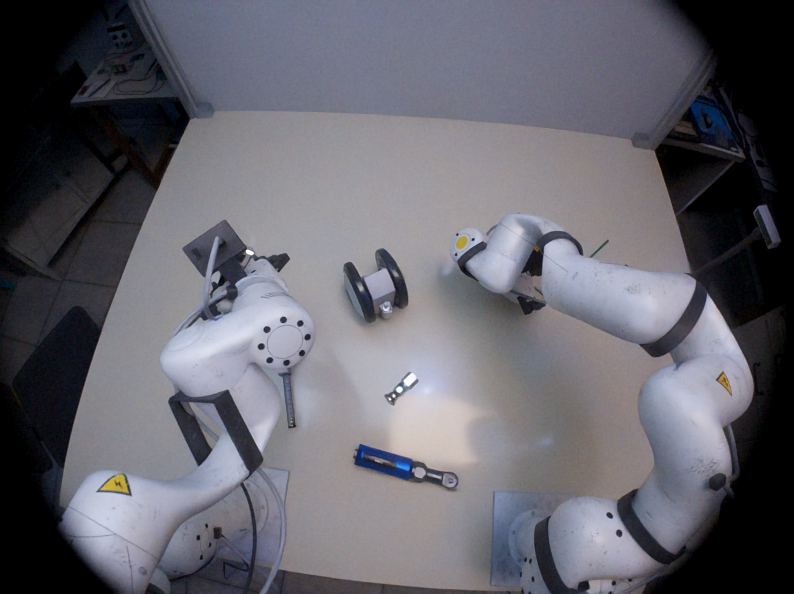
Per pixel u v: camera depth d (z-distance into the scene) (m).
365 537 0.679
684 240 1.862
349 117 1.132
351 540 0.677
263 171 1.048
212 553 0.491
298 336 0.367
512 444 0.746
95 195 1.825
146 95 1.312
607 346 0.826
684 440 0.285
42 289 1.790
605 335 0.837
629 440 0.739
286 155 1.071
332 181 1.029
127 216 1.969
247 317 0.353
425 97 1.059
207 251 0.439
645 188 1.014
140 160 1.781
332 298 0.884
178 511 0.254
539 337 0.838
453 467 0.730
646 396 0.326
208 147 1.094
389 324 0.856
